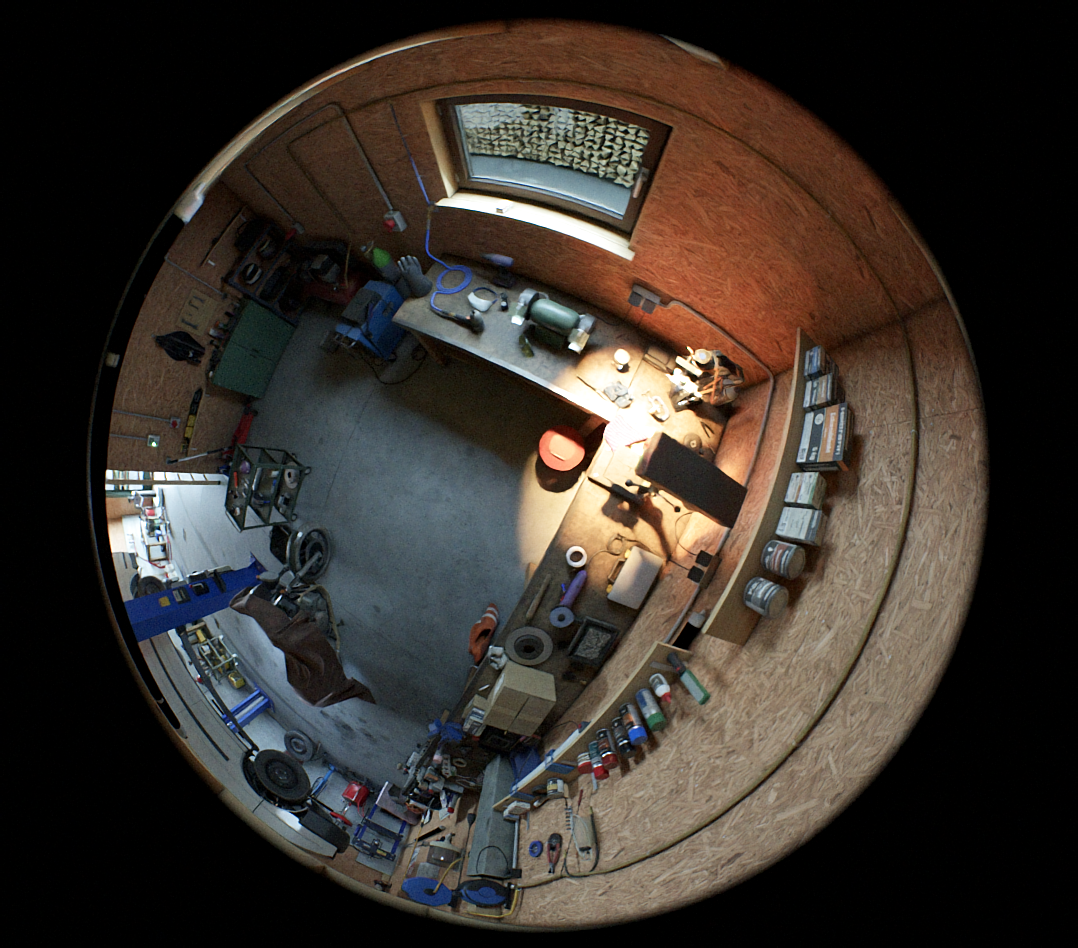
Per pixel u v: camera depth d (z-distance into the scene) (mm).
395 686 2308
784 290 636
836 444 503
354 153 548
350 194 923
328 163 570
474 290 1453
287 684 2290
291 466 1992
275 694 2279
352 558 2337
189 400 1338
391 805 1796
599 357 1486
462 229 1211
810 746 190
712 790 328
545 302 1255
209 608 1274
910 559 191
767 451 1013
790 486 664
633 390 1481
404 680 2311
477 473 2353
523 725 1188
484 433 2360
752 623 664
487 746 1420
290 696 2284
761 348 1010
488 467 2354
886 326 312
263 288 1713
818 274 448
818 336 676
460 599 2332
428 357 2373
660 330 1398
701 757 476
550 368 1484
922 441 201
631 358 1486
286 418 2364
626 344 1488
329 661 1829
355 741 2277
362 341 1774
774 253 528
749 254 613
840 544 473
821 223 266
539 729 1360
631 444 1444
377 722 2292
